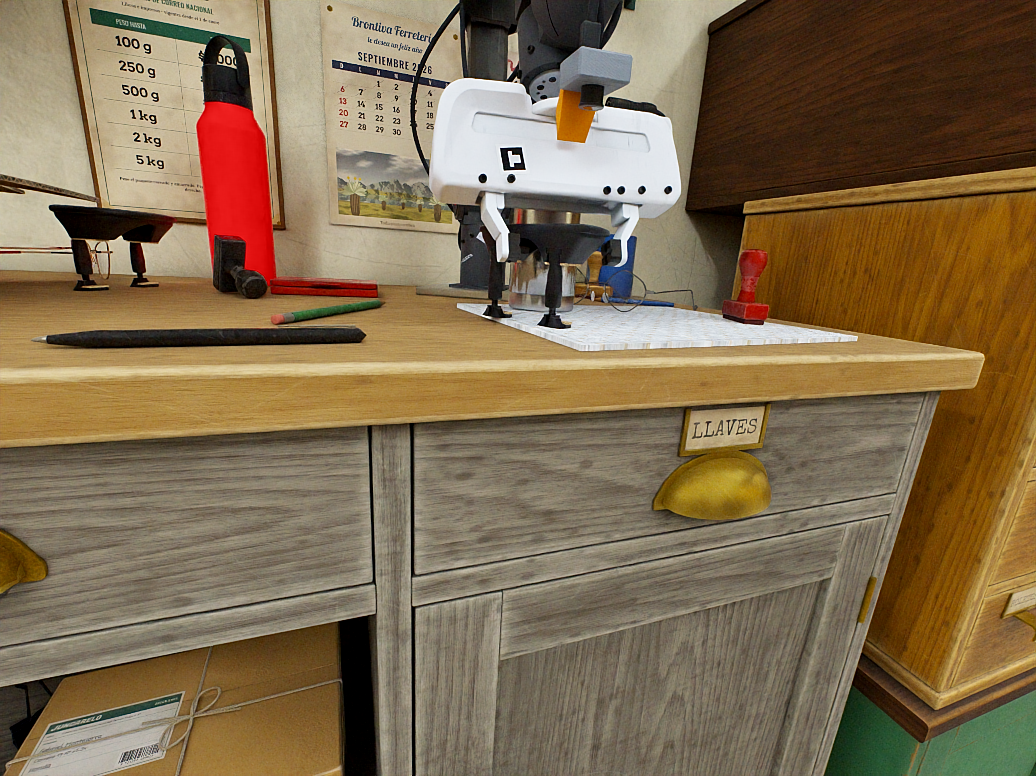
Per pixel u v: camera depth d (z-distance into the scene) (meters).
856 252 0.625
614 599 0.347
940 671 0.552
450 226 0.805
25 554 0.208
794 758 0.505
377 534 0.267
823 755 0.526
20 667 0.222
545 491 0.299
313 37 0.674
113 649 0.234
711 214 0.983
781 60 0.734
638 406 0.288
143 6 0.600
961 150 0.524
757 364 0.312
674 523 0.347
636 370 0.280
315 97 0.693
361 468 0.253
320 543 0.257
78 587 0.221
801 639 0.462
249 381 0.209
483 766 0.346
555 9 0.312
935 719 0.546
